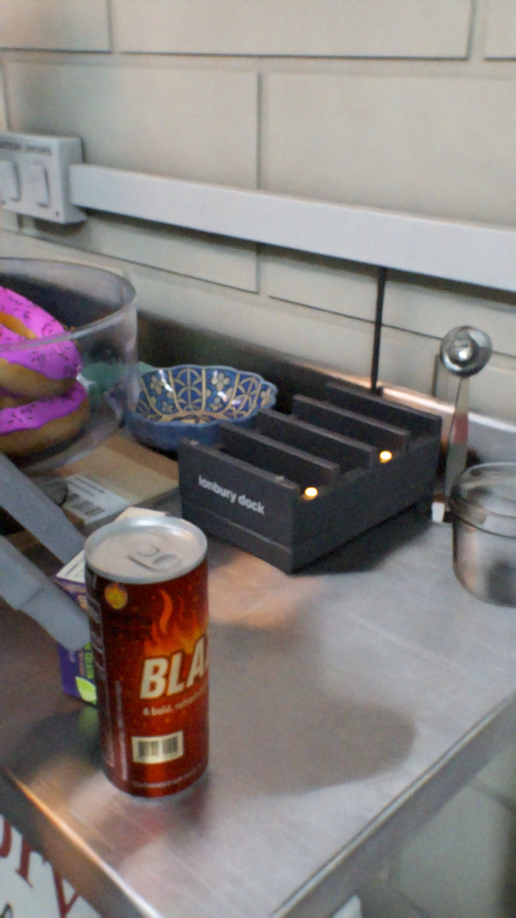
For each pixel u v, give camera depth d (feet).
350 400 2.373
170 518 1.340
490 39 2.011
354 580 1.922
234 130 2.615
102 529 1.312
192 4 2.588
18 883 2.935
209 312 2.926
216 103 2.633
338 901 1.305
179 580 1.217
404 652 1.697
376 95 2.251
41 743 1.473
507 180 2.077
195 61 2.659
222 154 2.676
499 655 1.692
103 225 3.181
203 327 2.969
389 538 2.087
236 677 1.626
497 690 1.601
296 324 2.672
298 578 1.928
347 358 2.573
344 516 2.020
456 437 2.118
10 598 1.395
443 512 2.183
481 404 2.305
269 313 2.737
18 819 1.422
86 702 1.563
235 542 2.033
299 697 1.578
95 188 3.026
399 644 1.719
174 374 2.749
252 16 2.451
